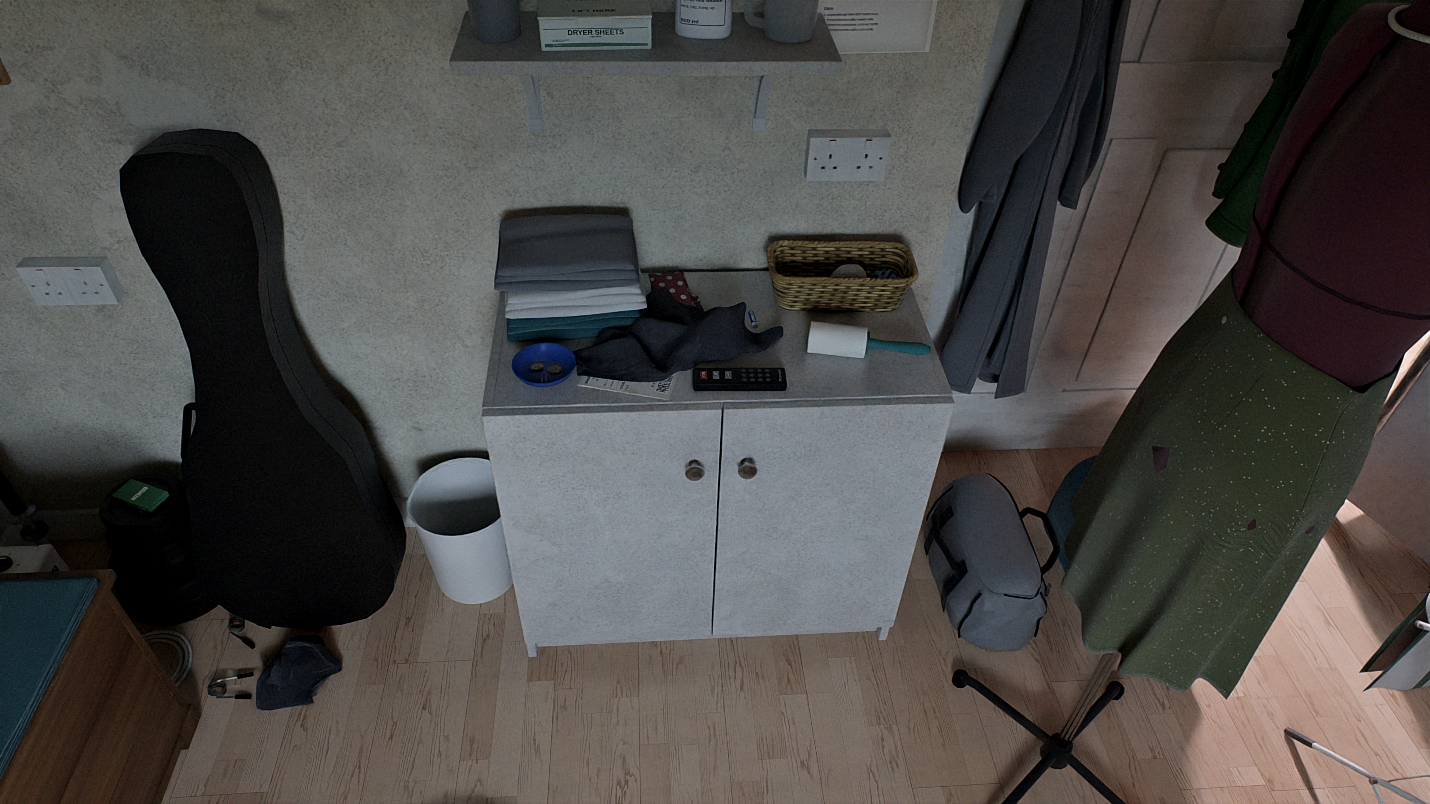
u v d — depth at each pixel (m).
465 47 1.392
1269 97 1.778
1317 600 2.233
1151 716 1.994
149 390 1.978
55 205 1.678
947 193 1.797
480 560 2.037
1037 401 2.445
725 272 1.855
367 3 1.484
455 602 2.151
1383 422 2.211
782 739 1.928
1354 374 1.051
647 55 1.392
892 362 1.664
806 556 1.850
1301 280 1.025
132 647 1.691
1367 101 0.931
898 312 1.775
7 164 1.620
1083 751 1.930
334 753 1.877
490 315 1.912
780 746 1.917
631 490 1.681
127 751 1.667
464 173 1.694
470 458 2.119
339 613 2.049
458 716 1.944
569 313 1.637
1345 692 2.052
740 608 1.953
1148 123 1.923
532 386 1.587
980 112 1.878
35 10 1.456
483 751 1.890
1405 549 2.358
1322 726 1.990
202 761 1.858
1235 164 1.837
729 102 1.640
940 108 1.677
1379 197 0.921
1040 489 2.470
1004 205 1.904
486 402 1.554
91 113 1.571
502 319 1.721
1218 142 1.976
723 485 1.690
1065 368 2.372
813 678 2.035
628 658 2.057
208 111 1.583
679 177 1.731
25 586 1.553
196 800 1.801
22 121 1.572
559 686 2.002
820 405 1.578
